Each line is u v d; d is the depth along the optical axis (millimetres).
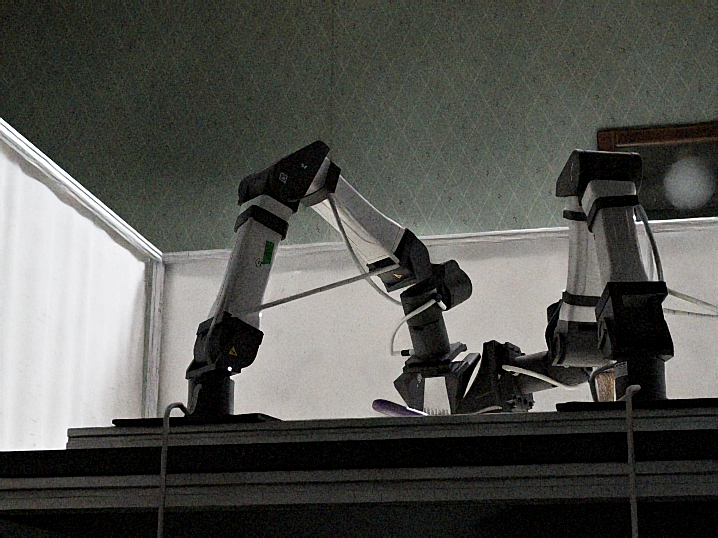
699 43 3669
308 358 2986
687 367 2800
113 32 4043
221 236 3782
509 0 3818
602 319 1775
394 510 2093
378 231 2089
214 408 1832
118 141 3933
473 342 2917
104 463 1773
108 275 2887
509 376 2069
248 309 1889
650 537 2408
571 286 1987
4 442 2390
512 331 2896
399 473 1691
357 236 2086
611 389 2375
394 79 3817
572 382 2050
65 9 4100
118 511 1791
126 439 1794
